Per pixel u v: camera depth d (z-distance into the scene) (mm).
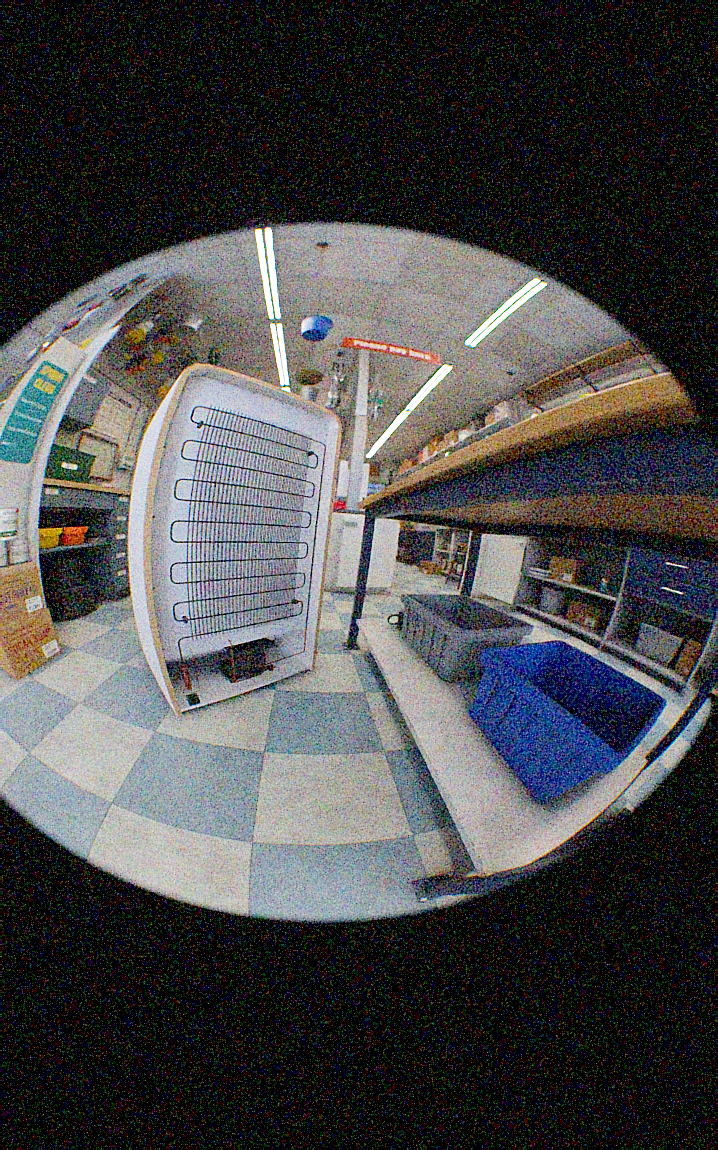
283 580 771
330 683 829
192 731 487
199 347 1543
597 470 107
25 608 465
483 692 405
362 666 968
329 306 1000
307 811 280
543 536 639
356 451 1997
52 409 437
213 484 539
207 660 856
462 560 3642
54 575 871
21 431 332
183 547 528
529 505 422
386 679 629
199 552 561
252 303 884
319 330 1042
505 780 209
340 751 488
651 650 526
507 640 558
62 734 269
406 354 1339
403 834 198
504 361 1314
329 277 536
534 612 1656
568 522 473
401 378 2325
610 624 874
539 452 171
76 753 238
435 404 2884
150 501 413
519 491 215
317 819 257
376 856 140
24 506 535
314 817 263
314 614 868
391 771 409
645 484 65
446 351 1497
